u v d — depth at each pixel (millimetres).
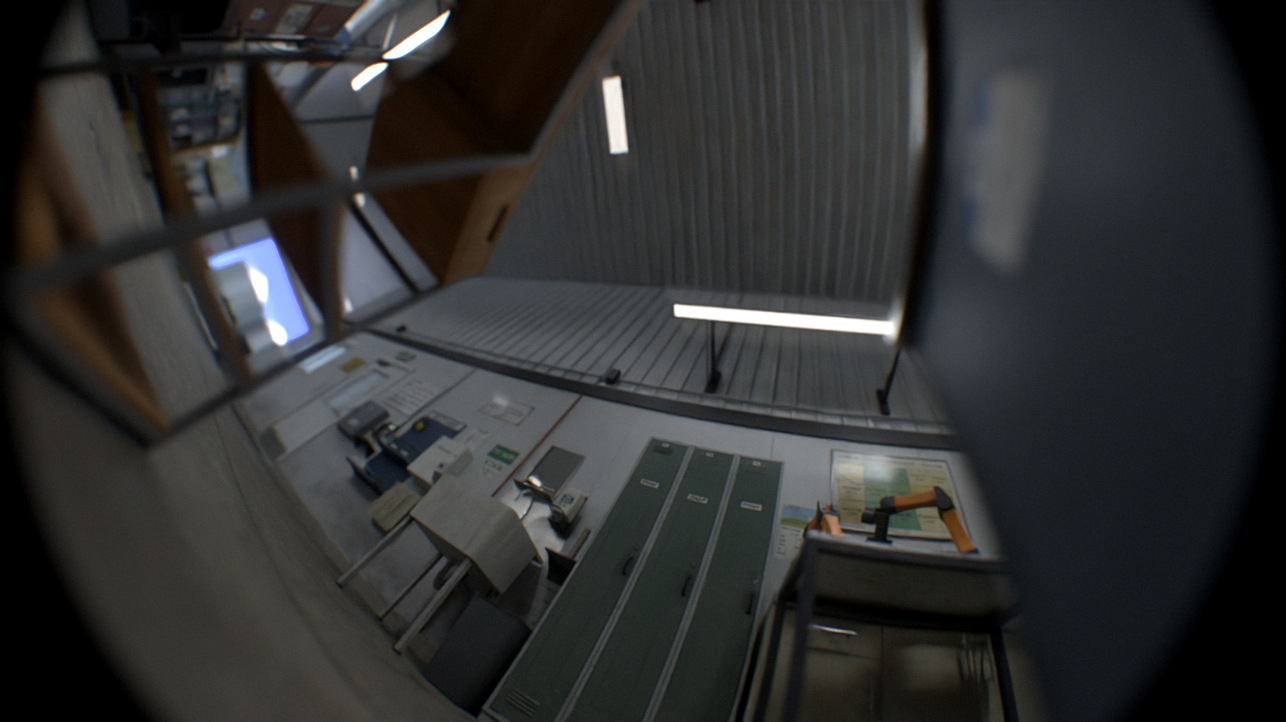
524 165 818
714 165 5010
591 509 2262
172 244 230
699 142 4954
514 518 1633
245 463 1241
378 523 2076
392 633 1251
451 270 920
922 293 544
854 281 4778
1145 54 86
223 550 362
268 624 313
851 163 4207
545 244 6885
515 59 739
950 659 704
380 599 1522
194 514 343
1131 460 107
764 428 2804
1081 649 89
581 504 2264
